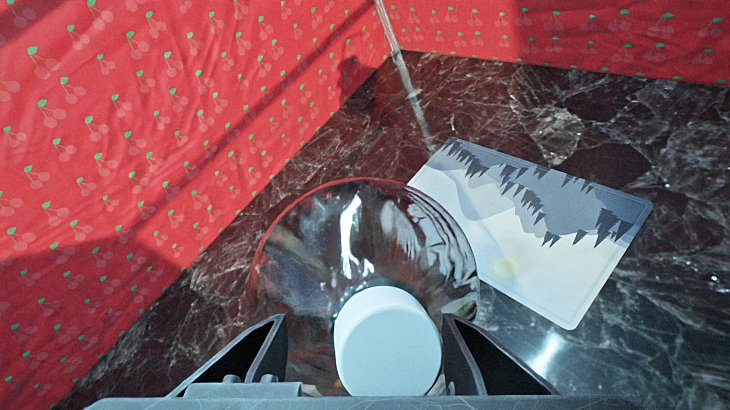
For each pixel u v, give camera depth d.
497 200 0.770
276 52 0.975
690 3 0.667
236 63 0.914
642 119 0.756
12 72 0.654
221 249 1.000
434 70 1.113
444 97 1.024
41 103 0.694
